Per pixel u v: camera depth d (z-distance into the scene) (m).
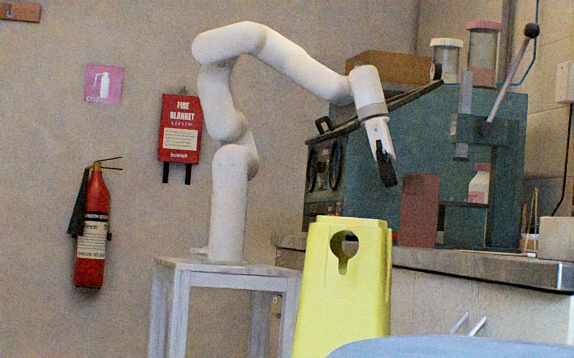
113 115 5.023
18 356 4.940
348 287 1.717
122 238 5.018
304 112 5.150
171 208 5.053
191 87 5.077
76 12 5.008
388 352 1.191
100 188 4.887
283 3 5.146
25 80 4.969
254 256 5.103
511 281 1.744
